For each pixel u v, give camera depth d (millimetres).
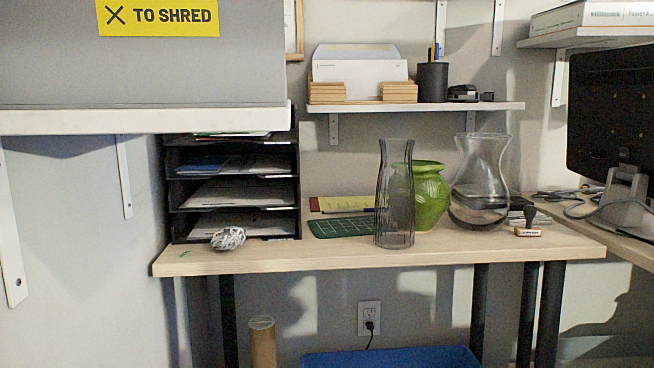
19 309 415
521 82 1221
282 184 1058
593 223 943
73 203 519
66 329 497
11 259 397
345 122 1203
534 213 869
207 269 770
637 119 859
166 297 876
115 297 631
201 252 814
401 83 1084
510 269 1345
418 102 1120
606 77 932
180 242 858
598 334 1422
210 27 340
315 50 1155
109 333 609
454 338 1381
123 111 329
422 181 865
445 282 1335
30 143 439
